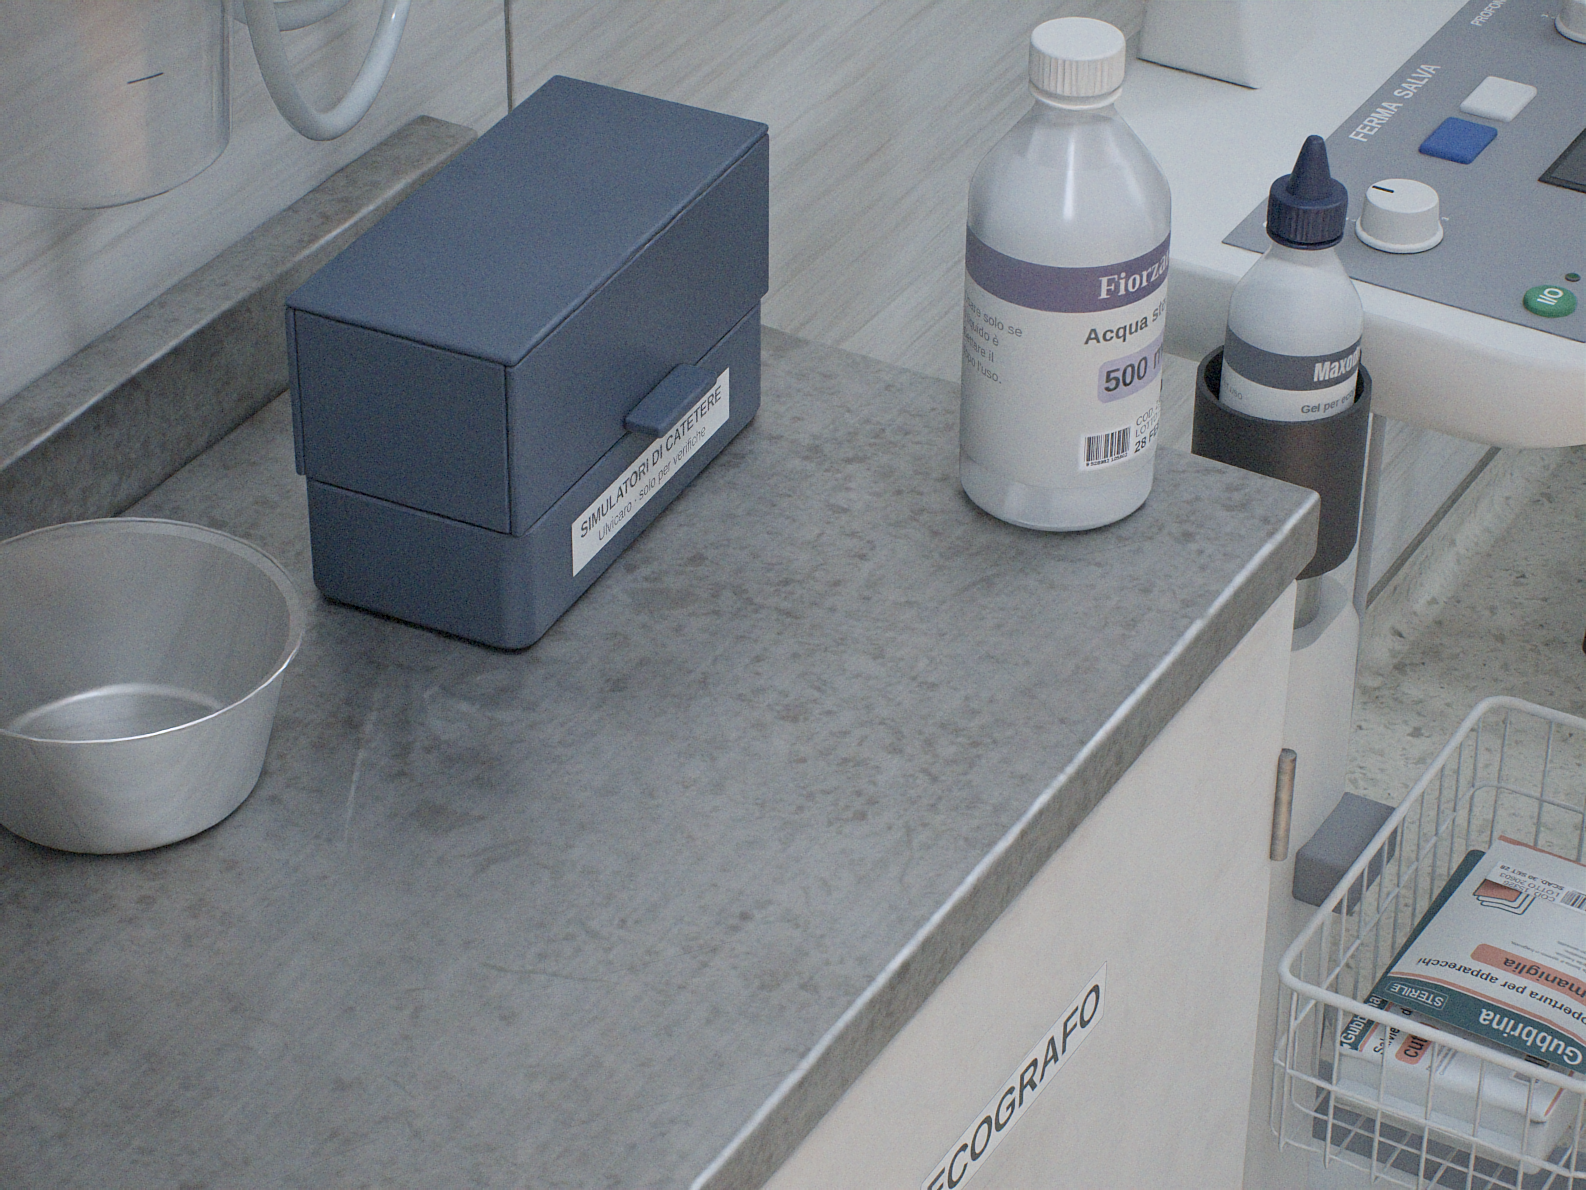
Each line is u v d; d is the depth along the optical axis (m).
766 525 1.488
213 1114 1.217
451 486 1.388
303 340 1.385
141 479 1.501
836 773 1.361
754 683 1.405
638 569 1.463
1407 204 1.655
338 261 1.400
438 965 1.276
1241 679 1.502
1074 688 1.403
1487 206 1.691
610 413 1.426
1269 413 1.580
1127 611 1.442
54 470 1.452
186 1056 1.239
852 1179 1.306
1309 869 1.985
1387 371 1.624
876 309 2.088
